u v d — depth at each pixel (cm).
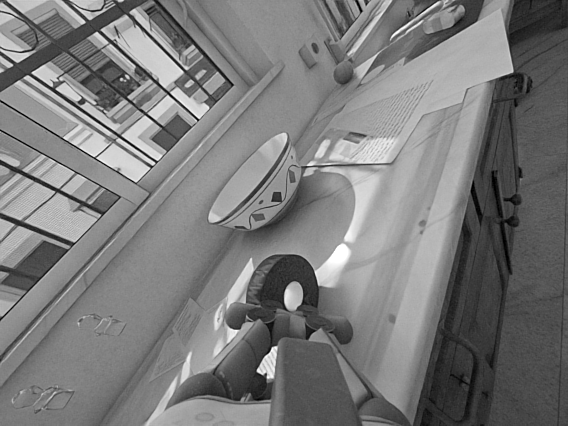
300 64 66.2
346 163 32.8
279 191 29.4
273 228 37.6
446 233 15.8
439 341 20.9
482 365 17.9
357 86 54.8
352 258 20.6
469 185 18.3
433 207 17.9
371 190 25.0
